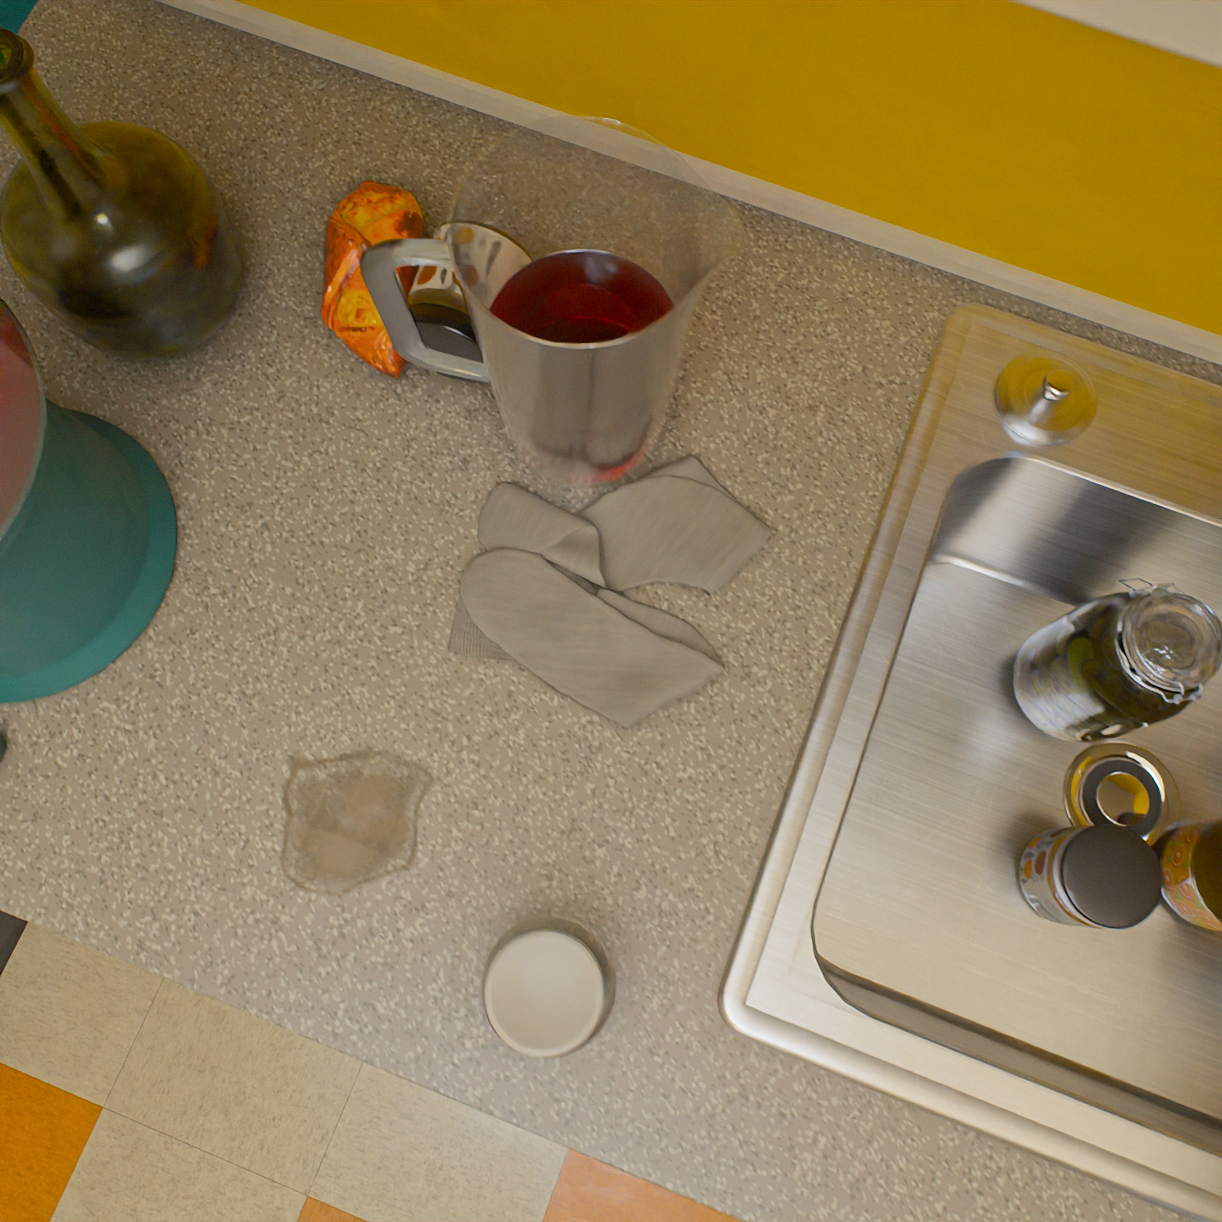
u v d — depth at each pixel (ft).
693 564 2.190
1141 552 2.465
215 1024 4.749
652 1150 1.928
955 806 2.648
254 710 2.120
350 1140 4.638
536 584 2.165
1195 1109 2.478
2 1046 4.711
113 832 2.055
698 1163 1.924
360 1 2.323
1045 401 2.282
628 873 2.052
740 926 2.026
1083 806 2.653
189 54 2.516
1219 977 2.554
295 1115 4.659
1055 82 1.859
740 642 2.173
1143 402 2.318
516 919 2.027
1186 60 1.728
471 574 2.168
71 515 1.879
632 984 2.000
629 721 2.095
